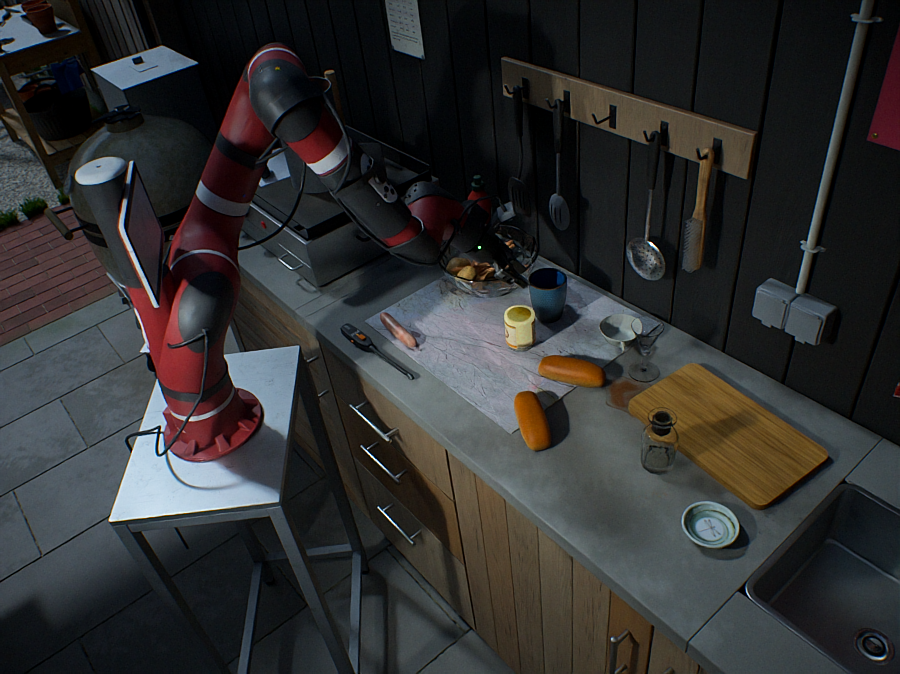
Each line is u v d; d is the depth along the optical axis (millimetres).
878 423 1406
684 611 1187
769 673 1097
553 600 1518
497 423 1543
